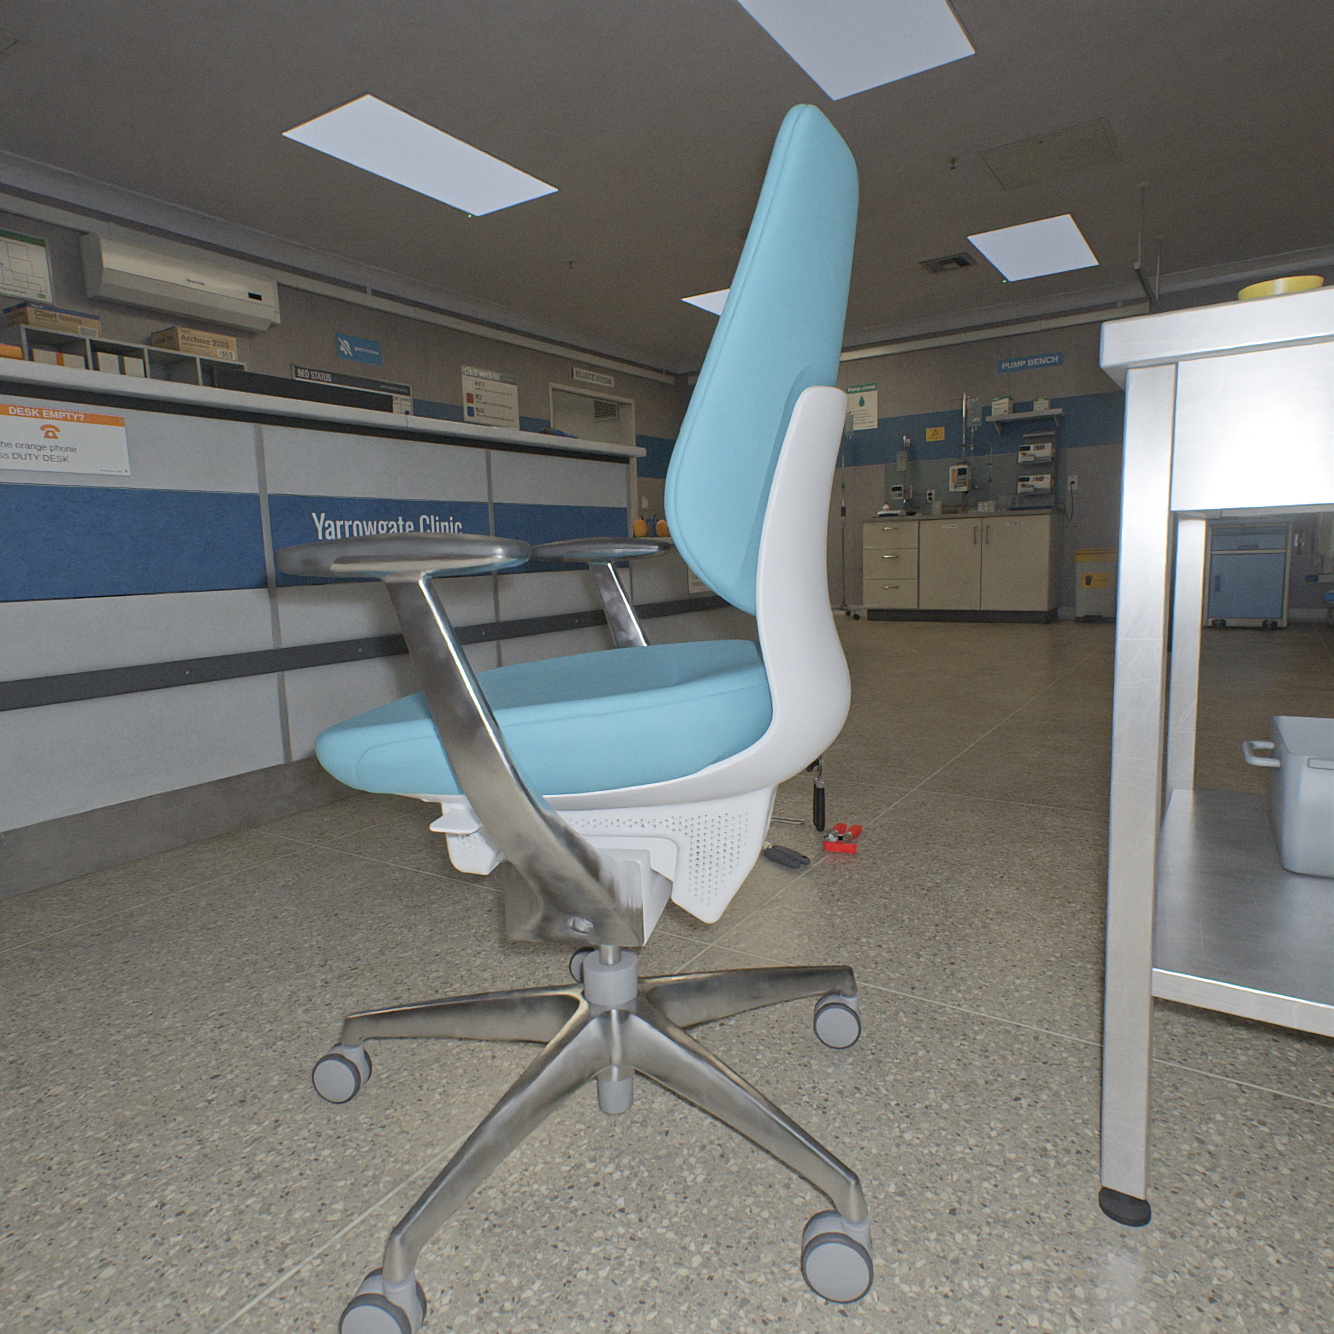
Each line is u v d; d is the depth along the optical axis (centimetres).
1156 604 82.0
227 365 496.8
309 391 275.5
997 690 404.7
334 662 246.7
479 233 534.3
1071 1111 108.0
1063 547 740.9
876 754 289.9
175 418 210.2
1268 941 92.1
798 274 77.3
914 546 749.5
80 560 194.7
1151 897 85.4
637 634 129.7
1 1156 106.8
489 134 410.2
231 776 228.7
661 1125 107.3
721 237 553.3
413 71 356.4
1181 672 144.7
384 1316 75.8
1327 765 105.8
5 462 182.4
